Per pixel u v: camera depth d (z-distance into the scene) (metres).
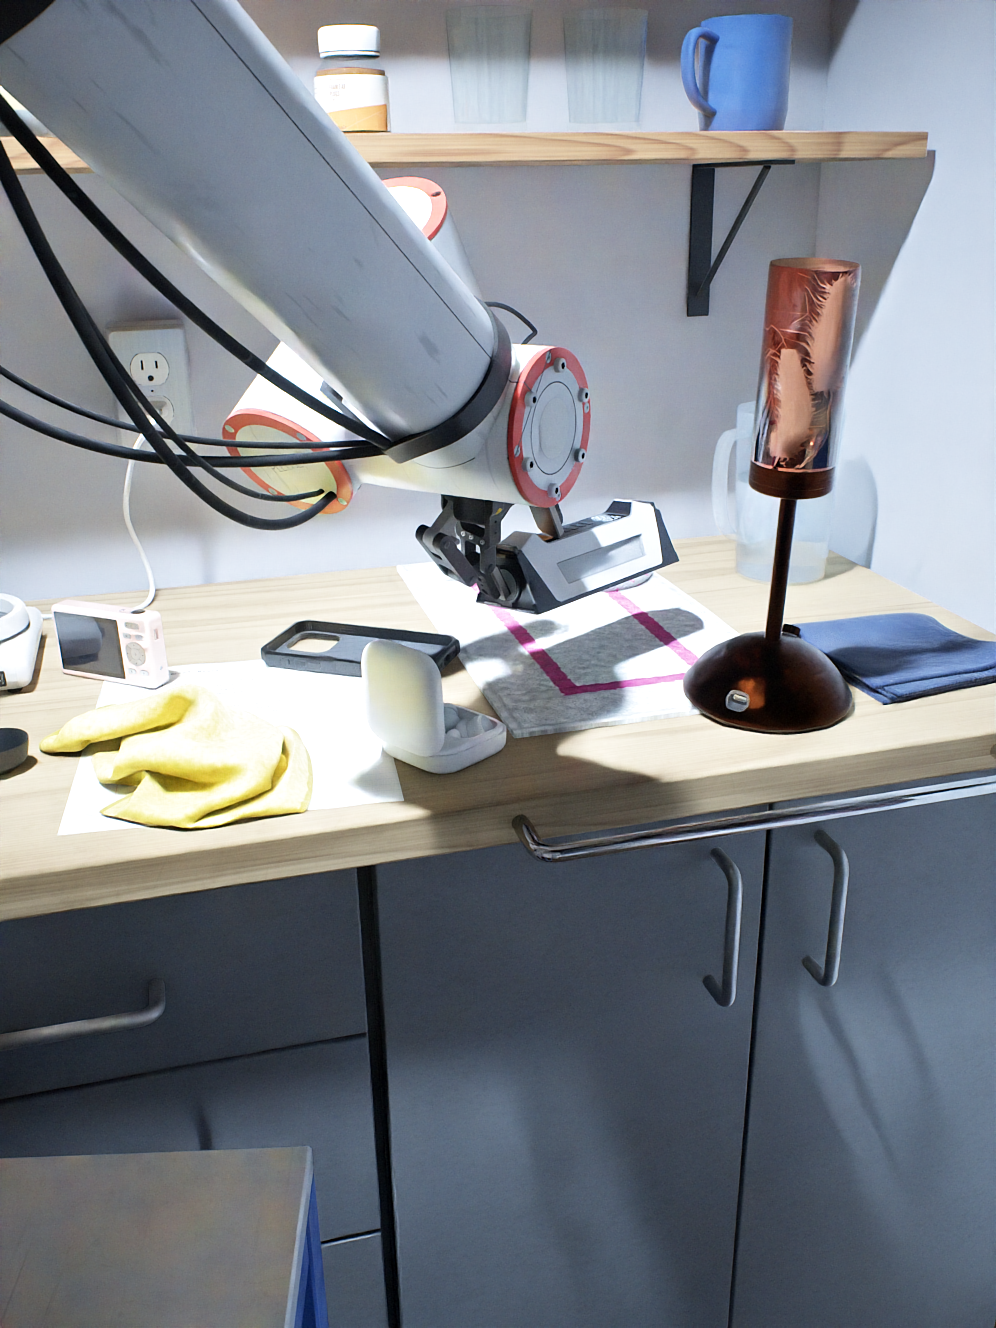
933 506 1.146
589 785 0.801
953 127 1.053
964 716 0.893
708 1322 1.050
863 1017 0.969
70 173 1.067
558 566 0.927
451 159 0.965
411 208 0.686
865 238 1.202
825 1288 1.076
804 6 1.202
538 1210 0.949
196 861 0.737
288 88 0.422
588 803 0.797
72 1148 0.814
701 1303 1.039
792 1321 1.080
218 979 0.798
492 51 1.140
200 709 0.841
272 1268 0.525
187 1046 0.810
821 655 0.908
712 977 0.907
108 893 0.729
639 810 0.810
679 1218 0.994
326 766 0.833
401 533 1.284
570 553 0.933
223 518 1.228
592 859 0.844
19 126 0.378
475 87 1.148
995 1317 1.161
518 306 1.232
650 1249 0.998
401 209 0.497
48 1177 0.576
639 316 1.269
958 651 0.987
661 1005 0.908
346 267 0.469
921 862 0.927
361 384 0.529
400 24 1.111
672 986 0.904
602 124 1.191
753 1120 0.977
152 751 0.783
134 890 0.732
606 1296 1.004
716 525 1.380
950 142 1.060
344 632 1.058
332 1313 0.929
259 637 1.077
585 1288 0.994
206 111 0.395
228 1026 0.813
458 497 0.827
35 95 0.377
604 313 1.258
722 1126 0.970
